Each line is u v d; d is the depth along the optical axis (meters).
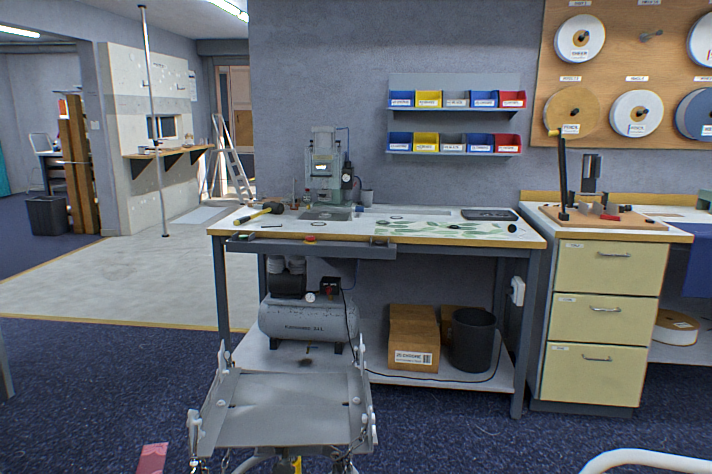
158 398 2.229
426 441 1.955
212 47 6.550
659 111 2.187
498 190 2.476
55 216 4.983
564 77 2.266
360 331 2.579
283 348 2.388
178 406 2.171
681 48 2.174
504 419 2.099
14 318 3.060
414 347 2.152
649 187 2.381
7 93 7.289
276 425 0.922
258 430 0.907
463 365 2.177
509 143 2.375
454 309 2.517
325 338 2.321
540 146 2.364
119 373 2.436
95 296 3.428
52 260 4.211
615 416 2.121
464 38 2.302
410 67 2.367
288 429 0.911
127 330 2.908
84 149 4.905
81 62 4.574
